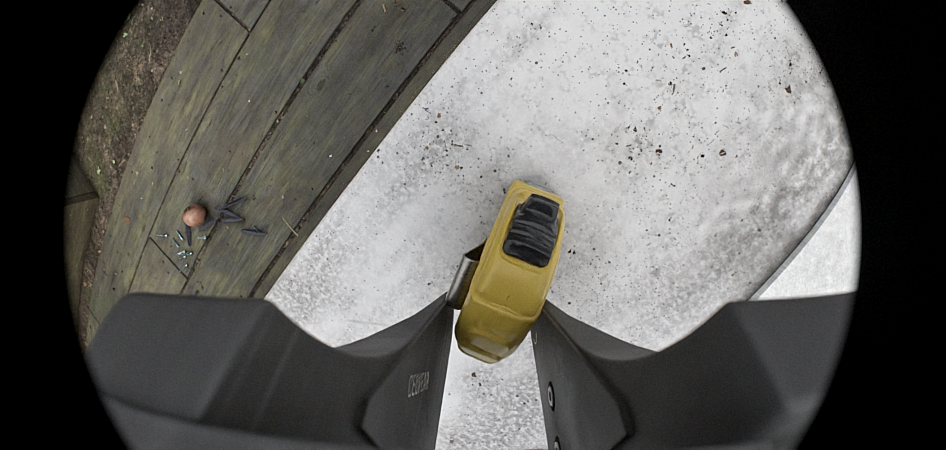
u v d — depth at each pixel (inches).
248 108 37.95
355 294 7.26
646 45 5.19
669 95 5.31
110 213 46.82
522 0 5.35
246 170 40.19
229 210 41.86
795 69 4.77
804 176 5.15
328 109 36.32
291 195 39.63
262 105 37.56
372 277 7.09
